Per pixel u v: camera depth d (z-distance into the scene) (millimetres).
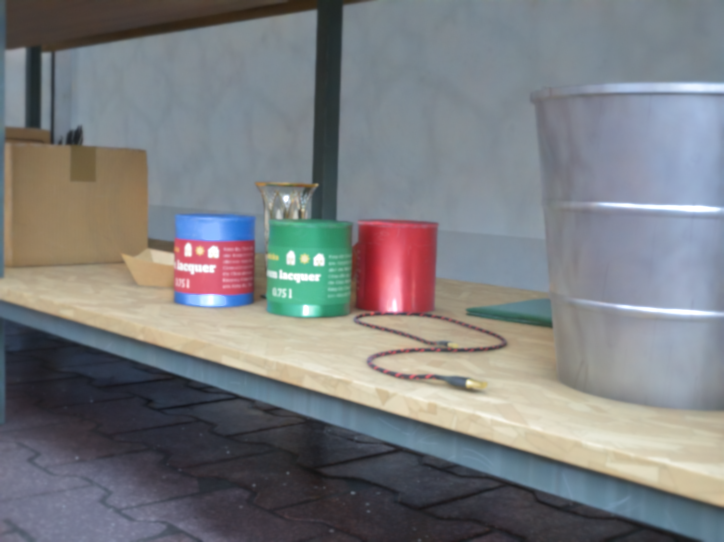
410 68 1995
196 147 2580
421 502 1215
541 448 693
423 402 777
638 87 732
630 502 658
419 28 1971
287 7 2030
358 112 2120
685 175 732
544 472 711
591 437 676
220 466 1340
